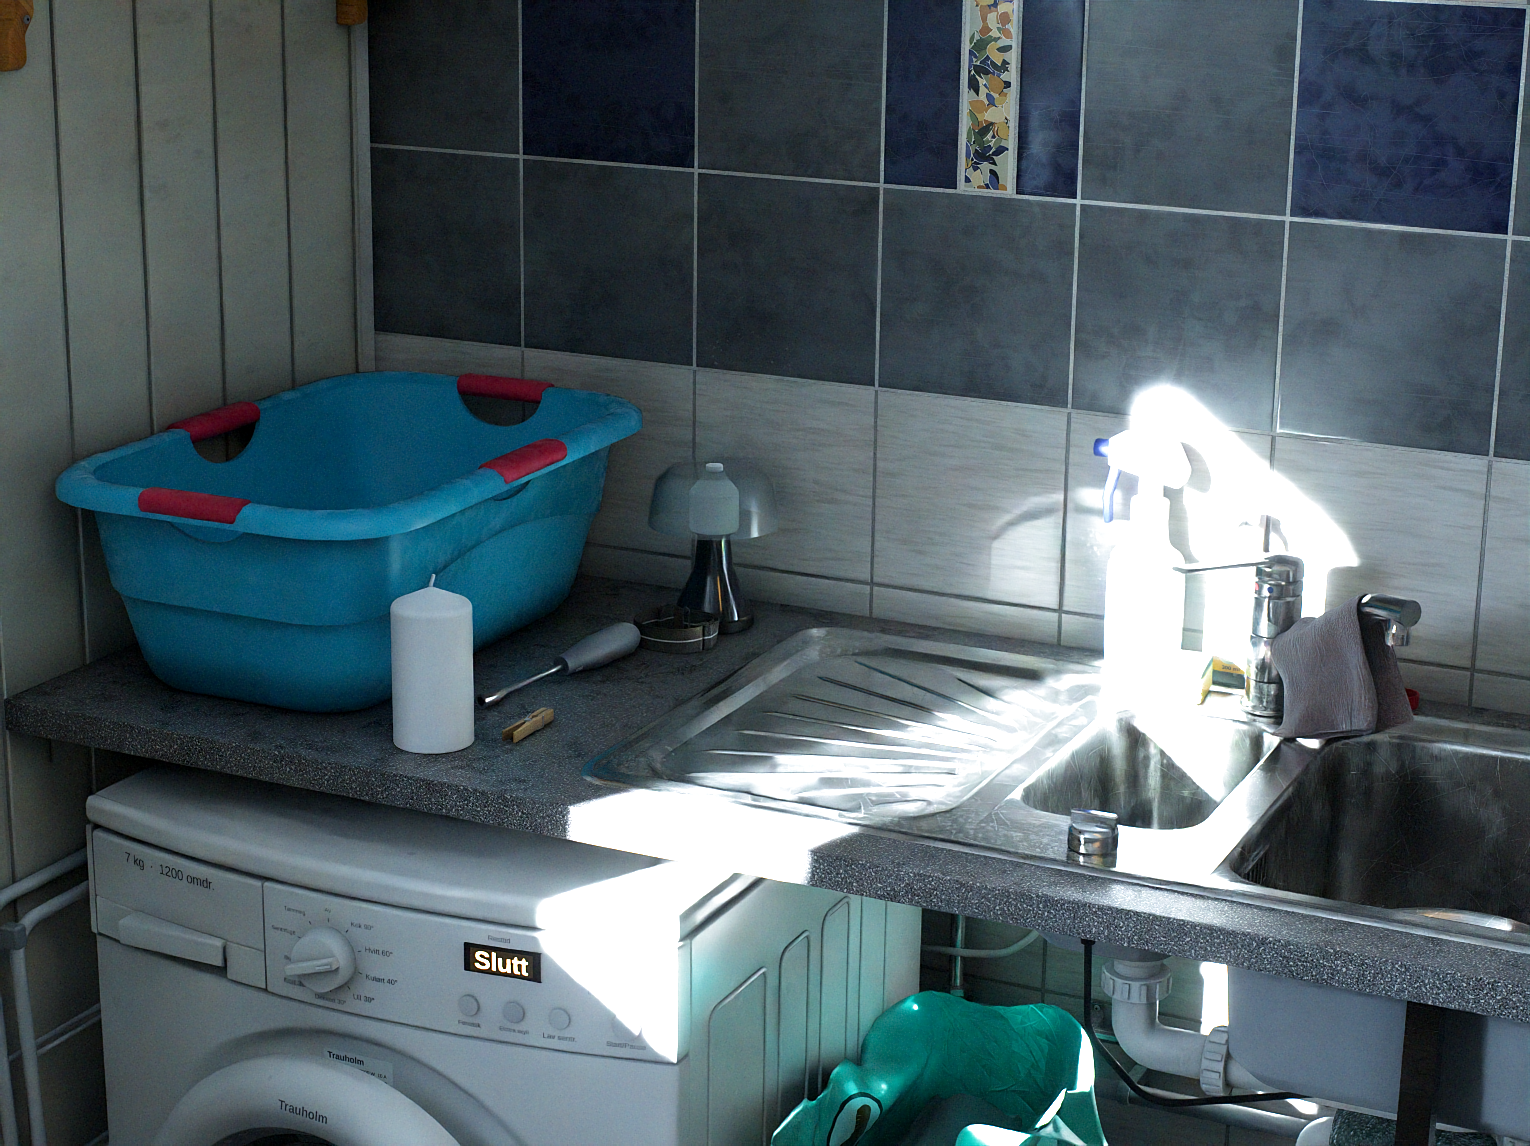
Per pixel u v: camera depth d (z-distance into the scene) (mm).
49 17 2489
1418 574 2581
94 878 2544
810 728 2516
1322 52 2503
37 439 2545
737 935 2395
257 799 2523
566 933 2315
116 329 2627
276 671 2499
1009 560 2755
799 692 2614
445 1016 2365
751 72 2747
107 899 2539
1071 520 2717
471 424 2922
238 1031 2477
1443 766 2489
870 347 2764
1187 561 2675
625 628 2675
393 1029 2394
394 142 2942
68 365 2577
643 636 2713
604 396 2852
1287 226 2556
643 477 2910
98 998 2736
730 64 2755
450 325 2967
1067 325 2670
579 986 2319
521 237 2905
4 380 2493
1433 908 2317
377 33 2919
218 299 2772
